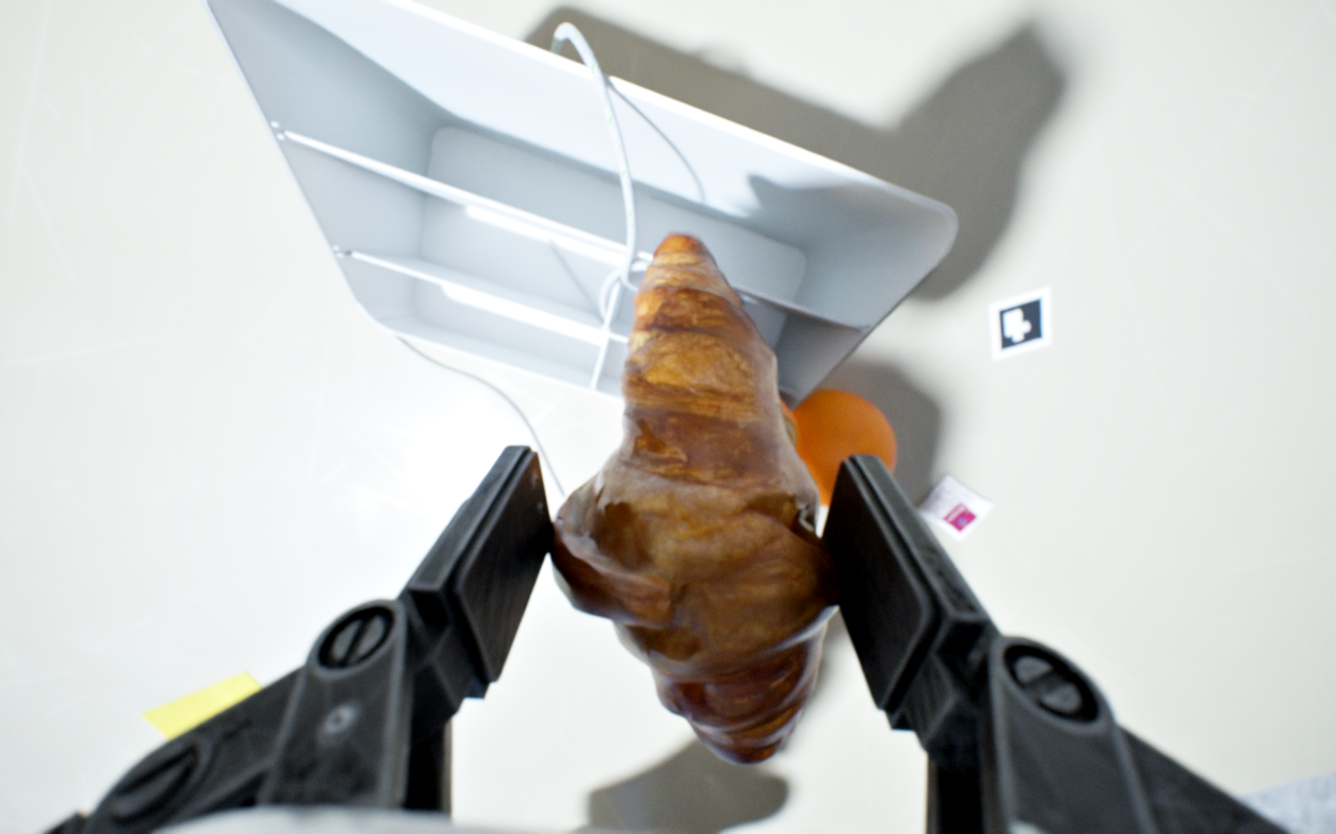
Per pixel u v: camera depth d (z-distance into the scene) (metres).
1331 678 0.455
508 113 0.212
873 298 0.210
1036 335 0.338
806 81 0.284
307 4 0.157
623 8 0.270
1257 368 0.349
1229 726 0.474
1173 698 0.460
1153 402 0.357
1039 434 0.364
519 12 0.270
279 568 0.393
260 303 0.321
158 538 0.381
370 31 0.163
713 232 0.309
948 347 0.340
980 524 0.390
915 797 0.502
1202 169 0.304
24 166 0.292
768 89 0.285
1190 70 0.285
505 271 0.315
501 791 0.488
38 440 0.351
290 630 0.414
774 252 0.314
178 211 0.302
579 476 0.369
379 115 0.233
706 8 0.271
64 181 0.295
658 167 0.220
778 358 0.318
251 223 0.305
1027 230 0.314
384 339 0.331
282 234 0.307
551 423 0.354
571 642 0.424
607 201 0.302
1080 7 0.274
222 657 0.423
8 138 0.287
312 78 0.188
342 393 0.343
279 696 0.054
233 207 0.301
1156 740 0.479
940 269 0.322
